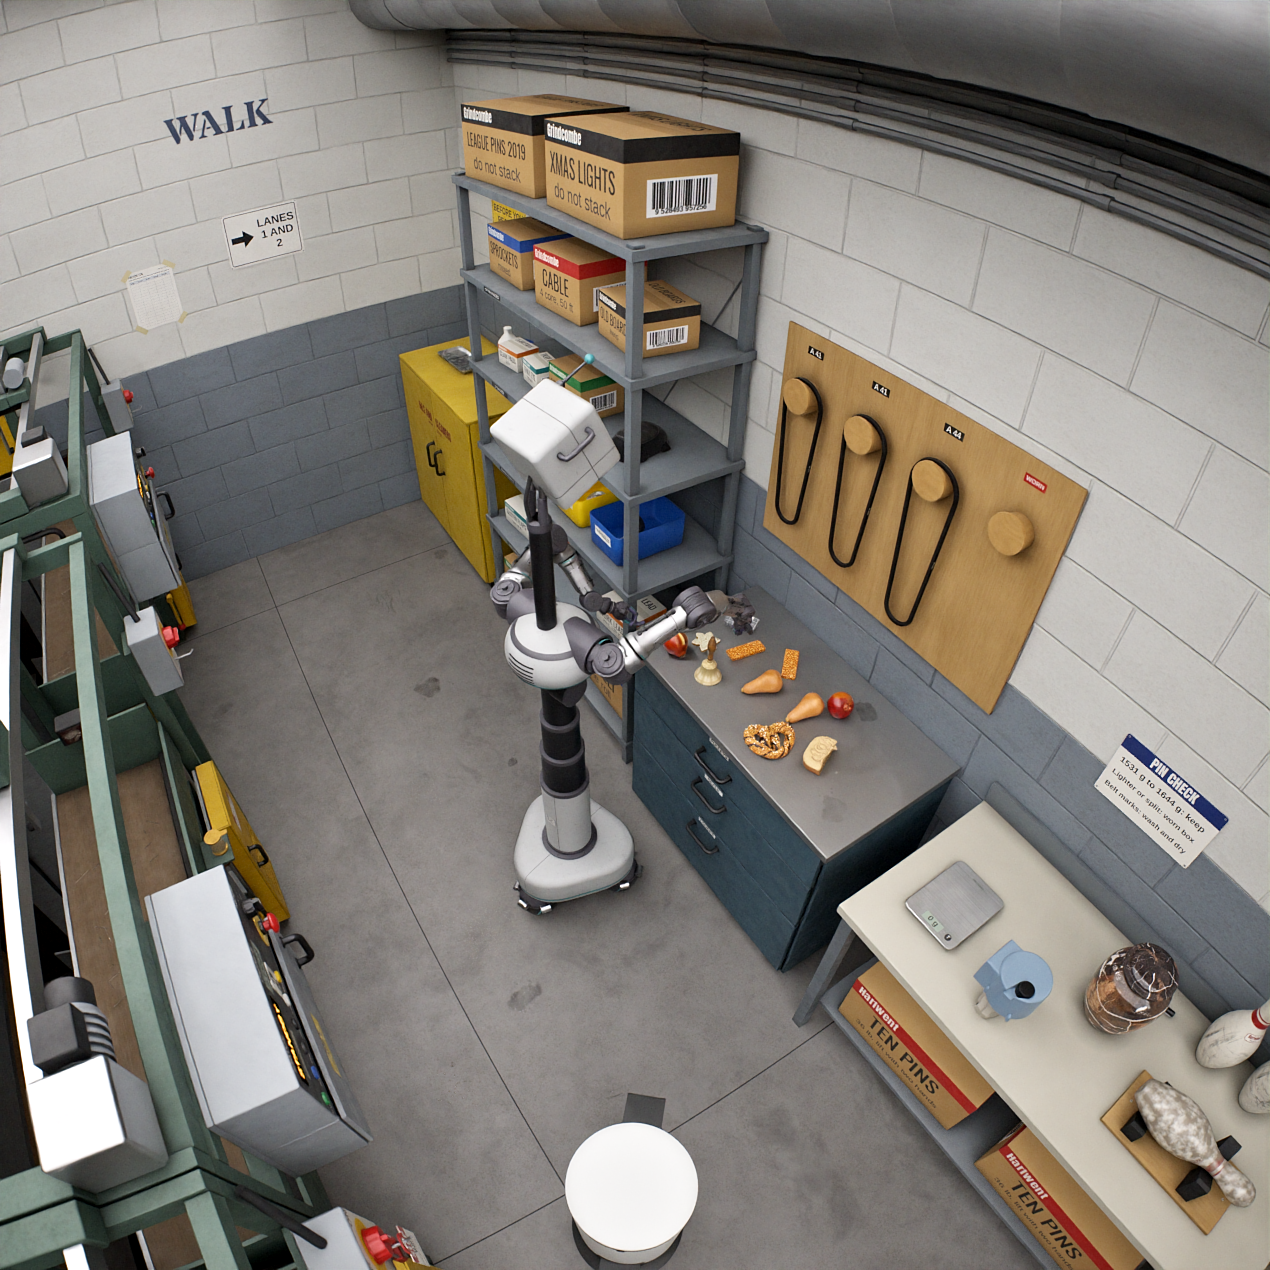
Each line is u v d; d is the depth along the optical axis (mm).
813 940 2466
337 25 2821
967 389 1703
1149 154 1117
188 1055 992
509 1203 2040
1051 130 1239
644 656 1950
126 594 2178
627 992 2552
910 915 1864
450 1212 2010
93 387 3044
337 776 3177
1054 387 1503
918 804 2174
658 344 2200
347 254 3524
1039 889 1900
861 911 1877
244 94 2808
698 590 1969
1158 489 1379
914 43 1016
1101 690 1668
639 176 1830
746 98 1851
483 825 3029
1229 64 639
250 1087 969
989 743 2049
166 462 3625
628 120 1994
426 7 2255
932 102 1418
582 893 2643
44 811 2138
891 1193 2043
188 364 3408
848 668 2454
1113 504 1483
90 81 2420
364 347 3873
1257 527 1220
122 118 2589
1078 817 1844
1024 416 1597
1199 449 1272
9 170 2440
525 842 2681
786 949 2406
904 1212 1997
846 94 1617
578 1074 2343
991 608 1866
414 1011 2478
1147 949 1499
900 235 1679
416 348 4037
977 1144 1953
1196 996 1614
